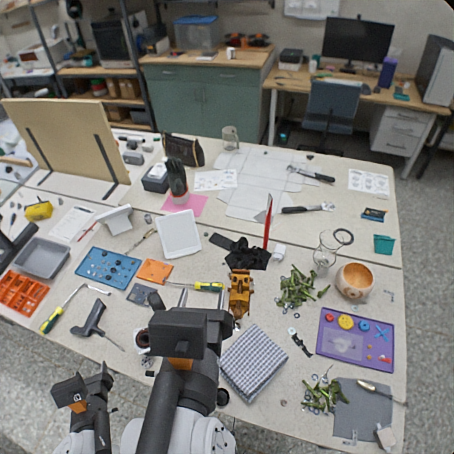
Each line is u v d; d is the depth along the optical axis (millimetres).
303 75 2280
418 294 1740
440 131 2072
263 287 1004
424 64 2008
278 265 1059
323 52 2174
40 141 1410
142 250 1146
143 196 1359
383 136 2221
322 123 2277
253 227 1188
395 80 2185
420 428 1251
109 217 1155
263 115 2710
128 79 2755
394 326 865
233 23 2491
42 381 1534
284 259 1075
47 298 1048
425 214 2173
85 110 1145
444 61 1627
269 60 2443
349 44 2058
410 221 2137
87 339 917
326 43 2114
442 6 1740
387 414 713
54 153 1450
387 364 800
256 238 1149
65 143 1355
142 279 1057
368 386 752
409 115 2014
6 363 1603
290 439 1300
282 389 787
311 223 1182
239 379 761
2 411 1411
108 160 1343
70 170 1521
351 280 988
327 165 1423
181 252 1101
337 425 711
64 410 1430
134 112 3025
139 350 824
